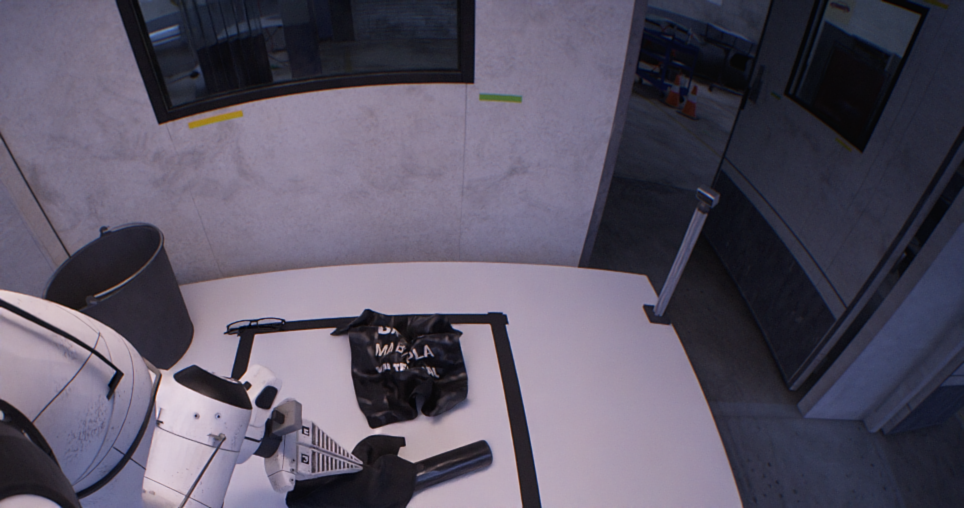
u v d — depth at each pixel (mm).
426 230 1137
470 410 891
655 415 854
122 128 781
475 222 1107
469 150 909
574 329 966
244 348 1018
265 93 761
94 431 216
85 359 199
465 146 900
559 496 800
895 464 1511
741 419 1715
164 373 501
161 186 951
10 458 106
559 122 809
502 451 848
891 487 1464
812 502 1507
